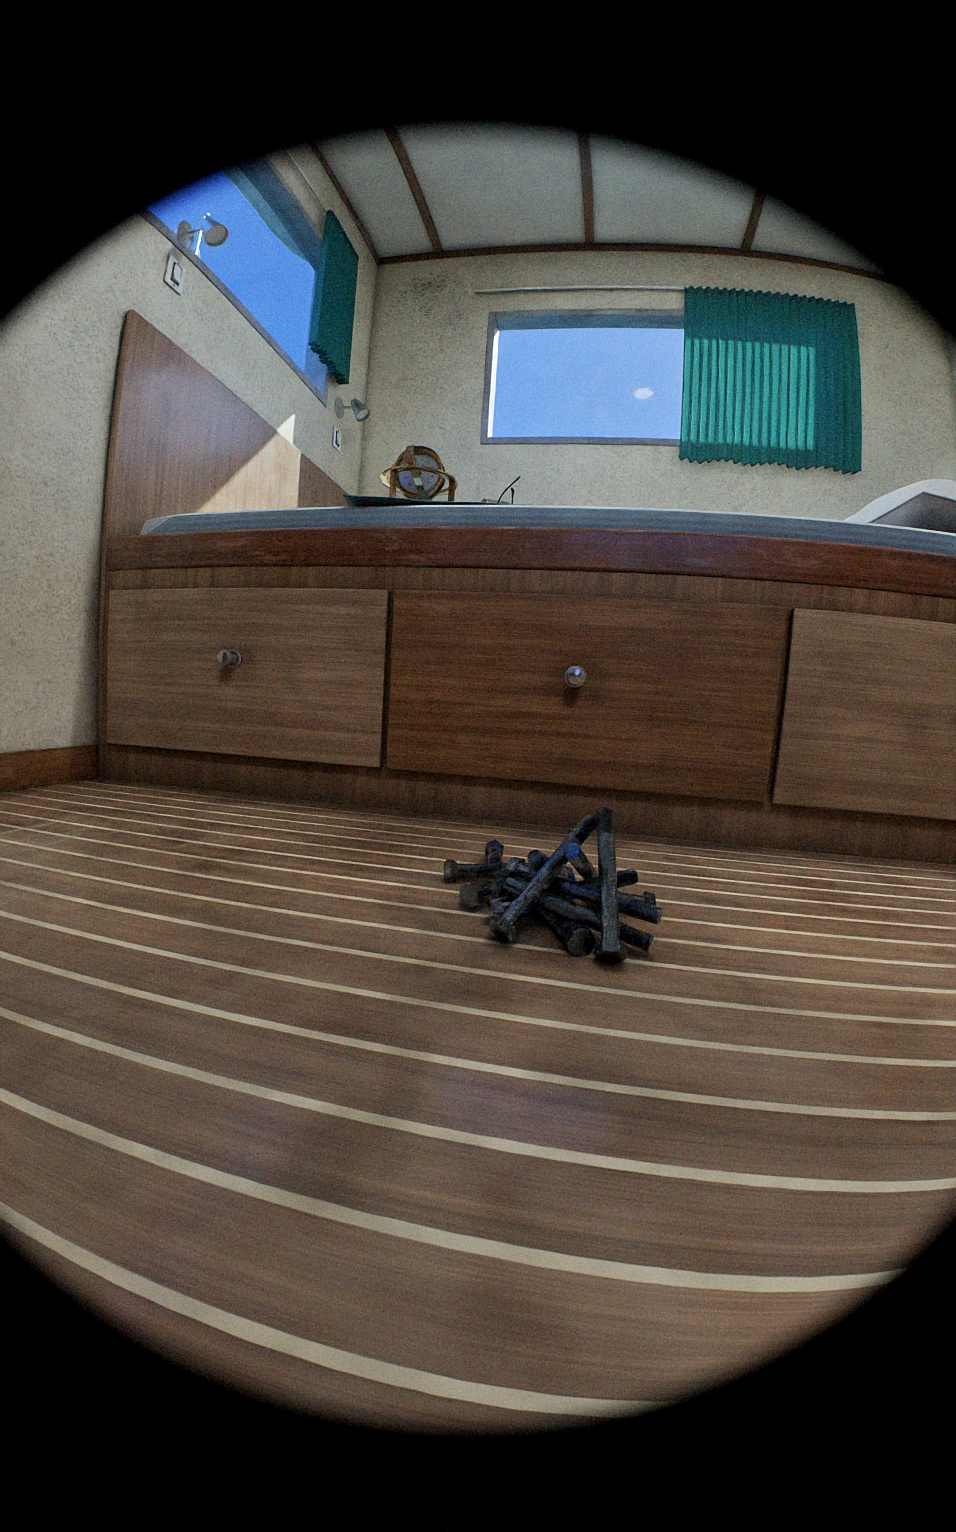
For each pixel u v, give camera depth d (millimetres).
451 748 962
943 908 617
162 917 470
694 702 878
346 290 1839
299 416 1759
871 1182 220
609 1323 163
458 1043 327
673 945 489
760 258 1874
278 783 1049
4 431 814
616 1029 351
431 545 940
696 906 595
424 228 1968
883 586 813
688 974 433
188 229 1082
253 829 799
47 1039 286
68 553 998
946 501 841
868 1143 246
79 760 1078
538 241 2008
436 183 1718
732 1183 226
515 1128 259
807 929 540
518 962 438
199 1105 255
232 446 1416
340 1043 318
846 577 822
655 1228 203
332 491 2016
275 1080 280
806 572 833
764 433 1948
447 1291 174
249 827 809
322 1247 187
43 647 972
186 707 1051
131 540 1049
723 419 1958
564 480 2133
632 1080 300
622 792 931
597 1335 159
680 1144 251
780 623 839
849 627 820
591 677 904
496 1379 143
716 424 1963
